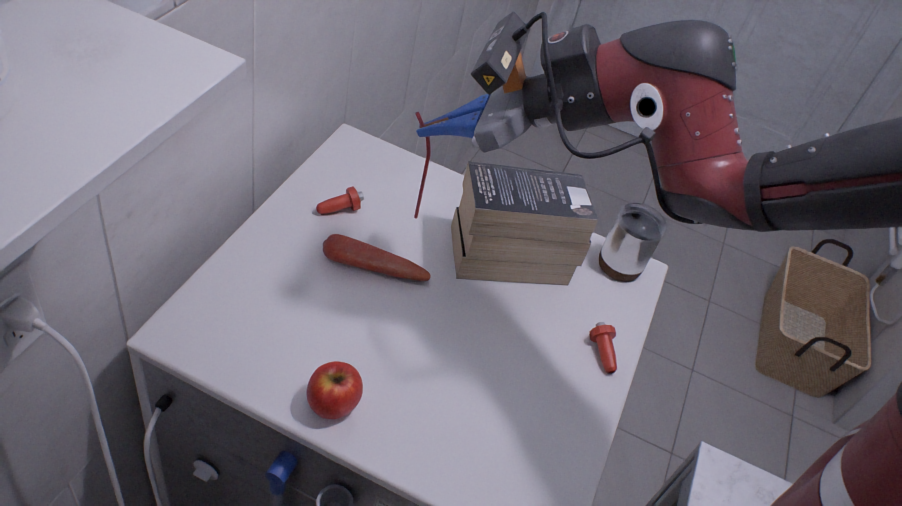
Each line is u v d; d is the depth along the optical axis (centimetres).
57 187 48.5
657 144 75.3
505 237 103.8
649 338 222.3
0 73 50.0
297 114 123.0
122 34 61.1
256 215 111.6
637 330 109.4
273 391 92.0
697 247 254.2
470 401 96.0
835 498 52.4
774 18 243.3
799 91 254.5
